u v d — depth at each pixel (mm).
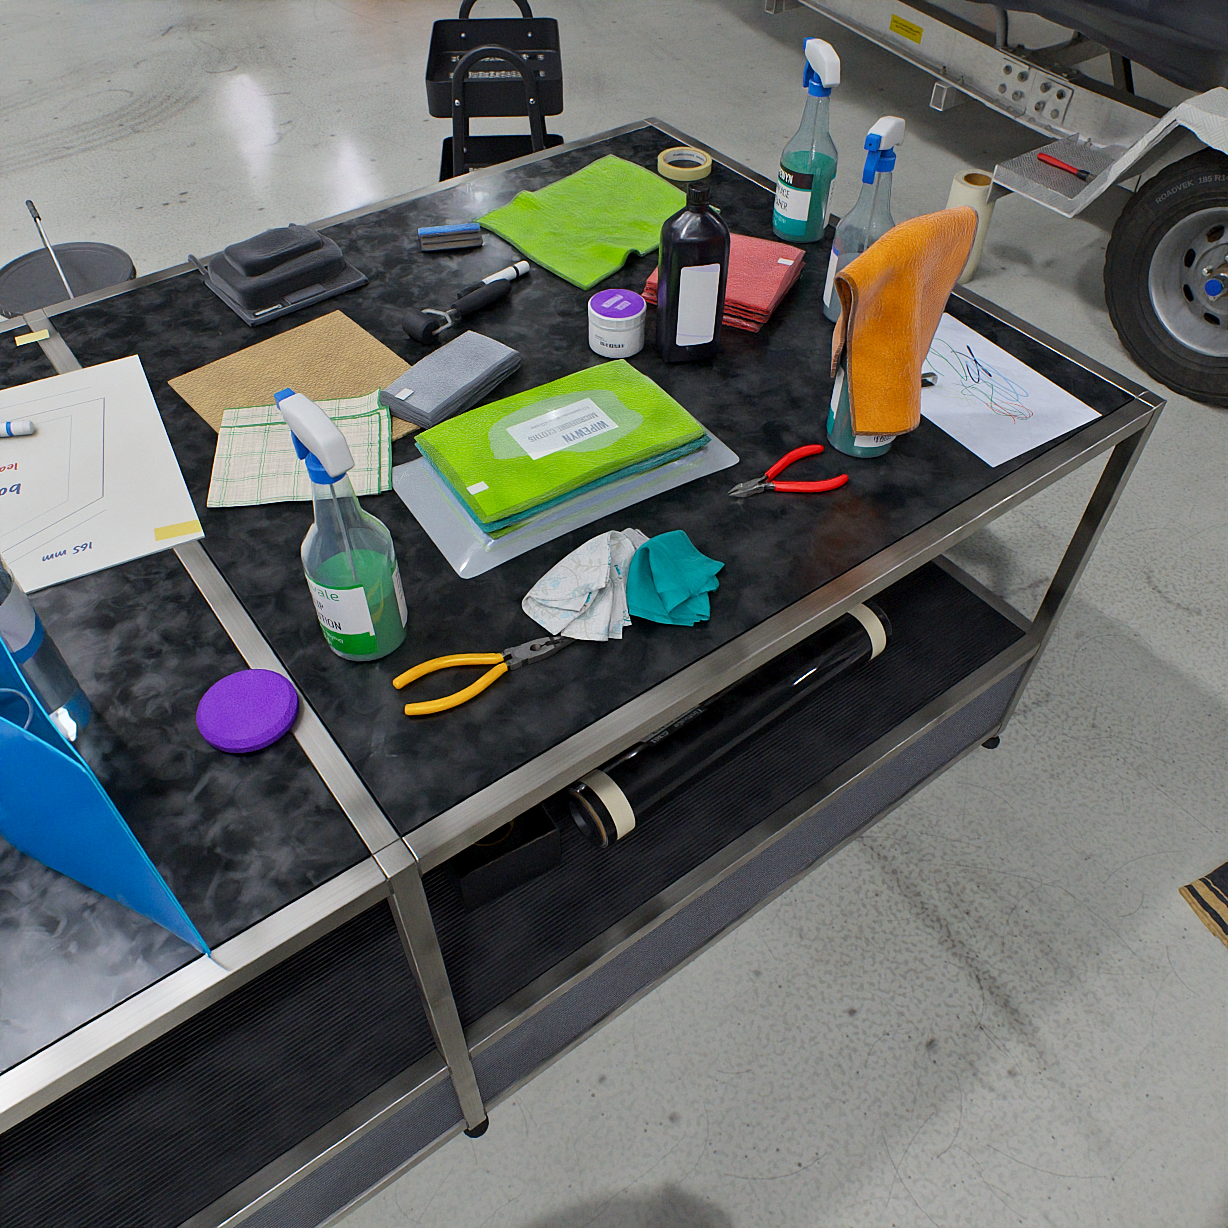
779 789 1578
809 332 1521
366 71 4269
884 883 1823
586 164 1884
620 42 4508
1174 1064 1615
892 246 1125
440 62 2539
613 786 1461
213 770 1002
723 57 4402
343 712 1051
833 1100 1577
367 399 1385
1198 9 2315
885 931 1763
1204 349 2685
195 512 1245
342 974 1379
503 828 1524
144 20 4672
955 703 1690
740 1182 1500
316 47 4449
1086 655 2179
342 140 3822
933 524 1246
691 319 1405
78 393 1403
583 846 1511
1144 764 1995
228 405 1384
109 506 1251
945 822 1906
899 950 1740
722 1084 1592
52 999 850
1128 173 2736
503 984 1371
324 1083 1285
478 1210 1472
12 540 1210
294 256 1565
